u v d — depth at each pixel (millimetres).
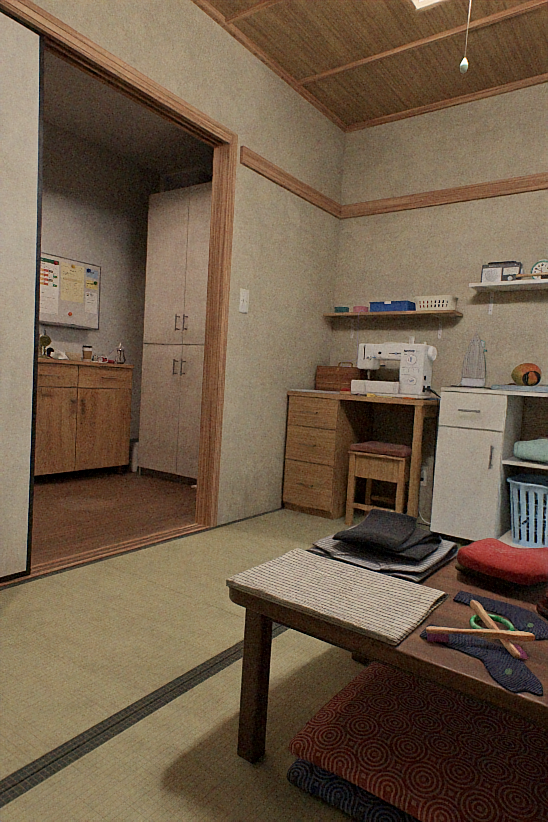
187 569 2130
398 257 3256
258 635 1077
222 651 1521
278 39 2609
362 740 1014
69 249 3843
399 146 3242
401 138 3234
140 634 1590
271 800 1005
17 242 1841
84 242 3934
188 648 1525
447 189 3061
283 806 993
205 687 1343
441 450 2712
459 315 2994
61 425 3498
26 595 1814
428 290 3152
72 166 3811
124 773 1050
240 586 1057
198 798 1000
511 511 2599
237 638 1599
